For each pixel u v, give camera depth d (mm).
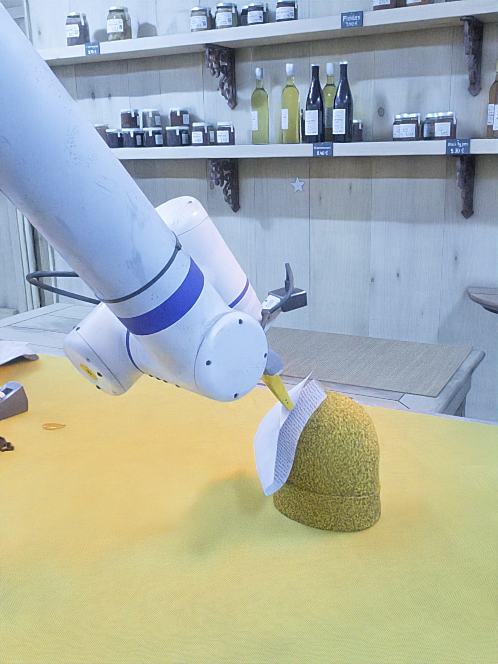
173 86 3206
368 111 2804
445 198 2740
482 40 2539
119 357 817
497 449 1358
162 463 1337
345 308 3060
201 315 704
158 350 717
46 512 1169
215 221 3273
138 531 1104
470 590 940
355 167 2886
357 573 983
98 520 1140
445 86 2641
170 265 667
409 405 1744
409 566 996
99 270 642
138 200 640
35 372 1897
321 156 2945
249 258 3233
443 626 873
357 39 2757
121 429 1501
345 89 2647
